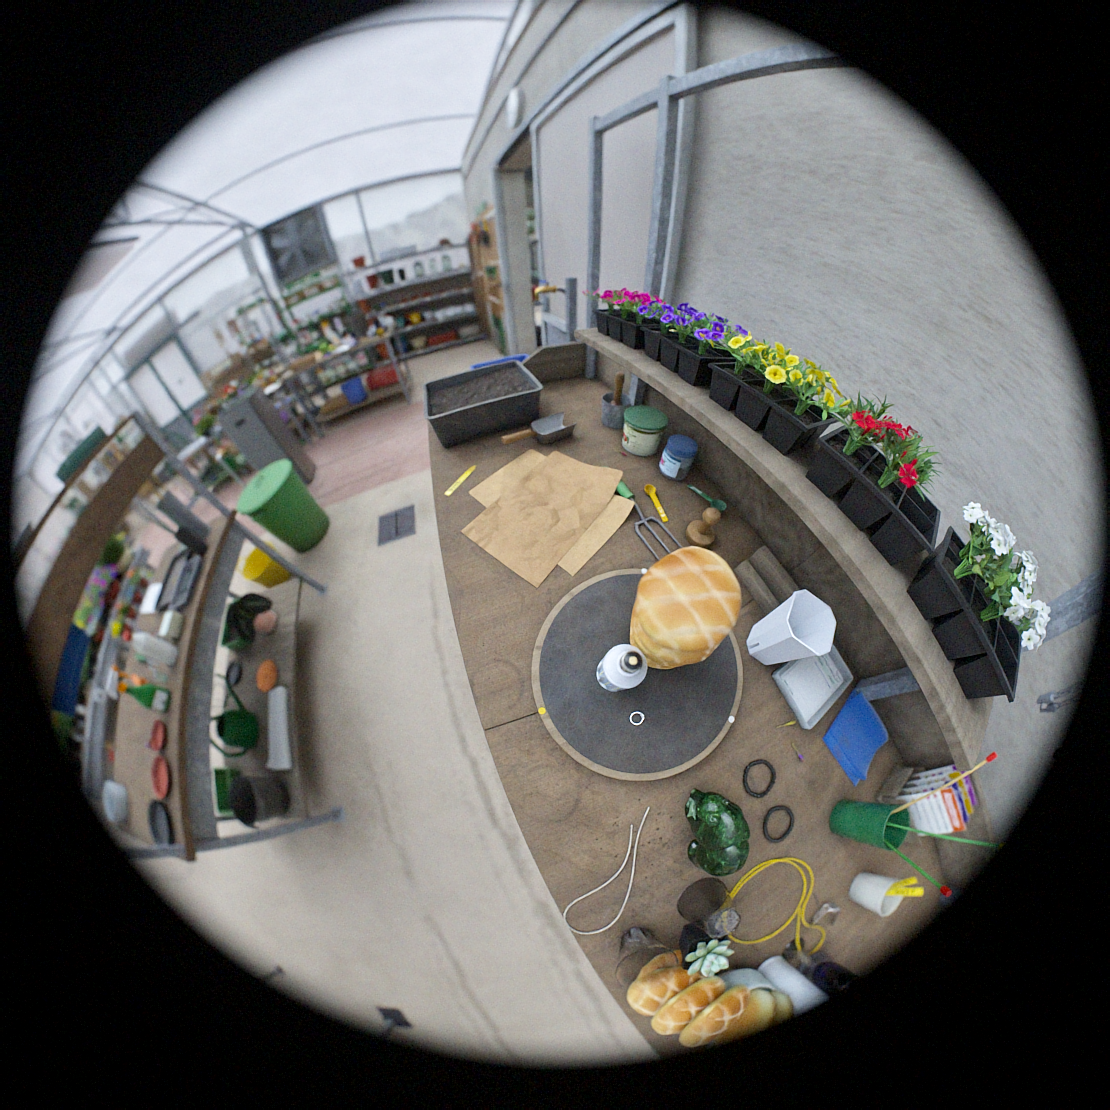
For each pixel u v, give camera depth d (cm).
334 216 193.7
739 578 53.8
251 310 218.3
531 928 45.2
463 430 80.2
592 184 51.1
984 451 15.3
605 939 15.2
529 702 41.3
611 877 22.8
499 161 116.9
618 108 25.7
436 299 361.0
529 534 61.8
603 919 17.8
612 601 47.6
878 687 29.7
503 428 86.1
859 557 21.5
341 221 204.8
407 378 289.9
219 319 196.3
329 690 106.5
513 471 74.9
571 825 28.7
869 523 22.1
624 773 30.8
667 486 70.7
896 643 16.6
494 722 39.1
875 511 20.9
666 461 69.4
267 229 153.0
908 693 25.0
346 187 165.9
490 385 90.5
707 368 40.5
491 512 66.1
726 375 34.5
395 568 153.0
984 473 16.0
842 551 22.7
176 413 225.3
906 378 25.6
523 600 52.7
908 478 15.1
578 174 67.6
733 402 37.0
